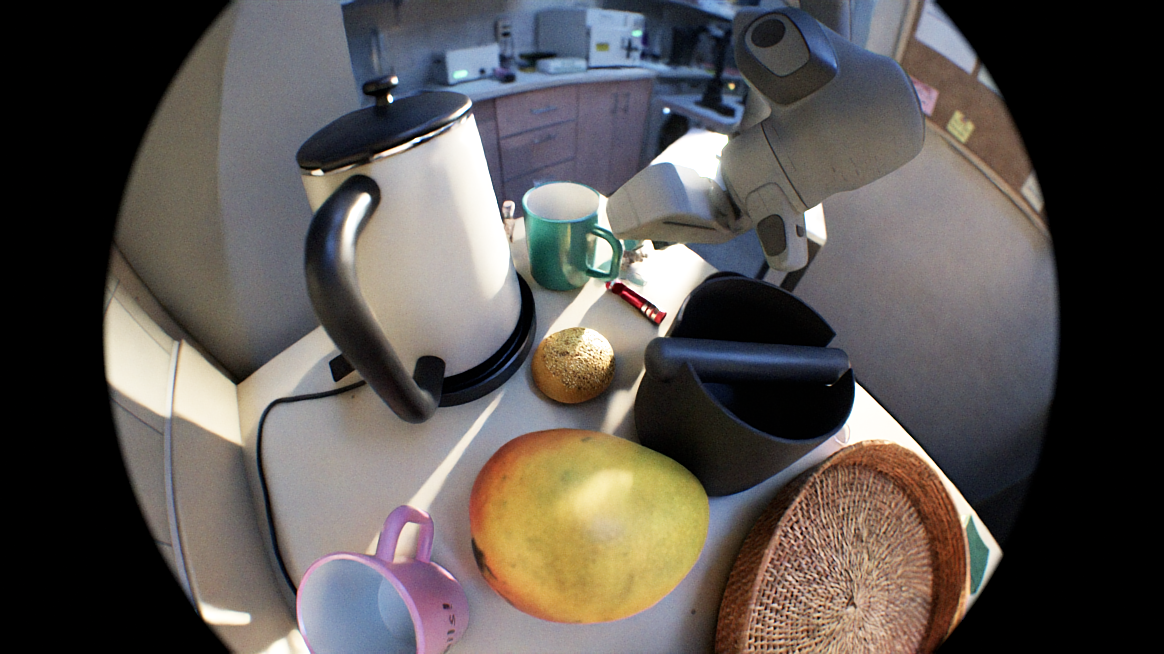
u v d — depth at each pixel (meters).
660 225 0.272
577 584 0.113
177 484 0.098
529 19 1.354
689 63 1.854
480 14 1.177
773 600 0.171
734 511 0.224
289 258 0.270
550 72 1.243
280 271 0.268
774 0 2.107
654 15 1.789
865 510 0.205
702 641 0.159
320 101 0.199
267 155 0.191
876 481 0.221
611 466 0.150
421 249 0.173
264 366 0.274
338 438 0.240
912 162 0.654
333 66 0.185
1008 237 0.431
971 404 0.722
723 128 1.407
